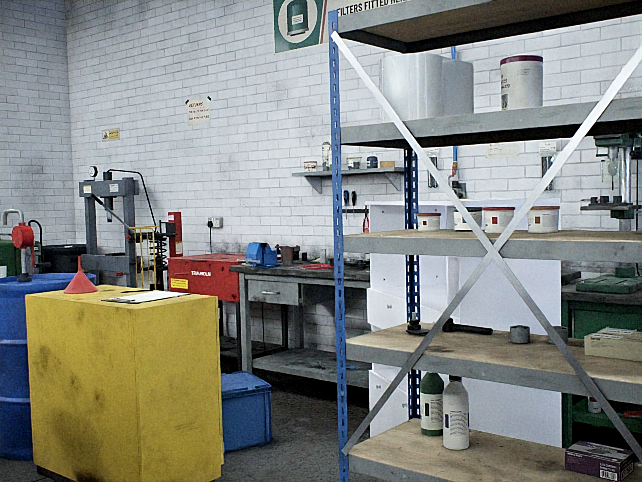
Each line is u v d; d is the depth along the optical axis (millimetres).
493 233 2190
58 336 3384
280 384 5209
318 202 5418
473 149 4577
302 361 5040
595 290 3556
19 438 3802
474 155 4575
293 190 5570
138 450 3036
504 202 2732
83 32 7227
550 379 1867
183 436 3196
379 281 3661
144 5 6585
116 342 3088
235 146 5946
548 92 4245
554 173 1822
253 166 5829
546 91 4252
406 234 2258
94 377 3213
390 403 3404
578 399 4246
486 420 2758
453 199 2007
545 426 2832
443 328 2422
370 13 2151
